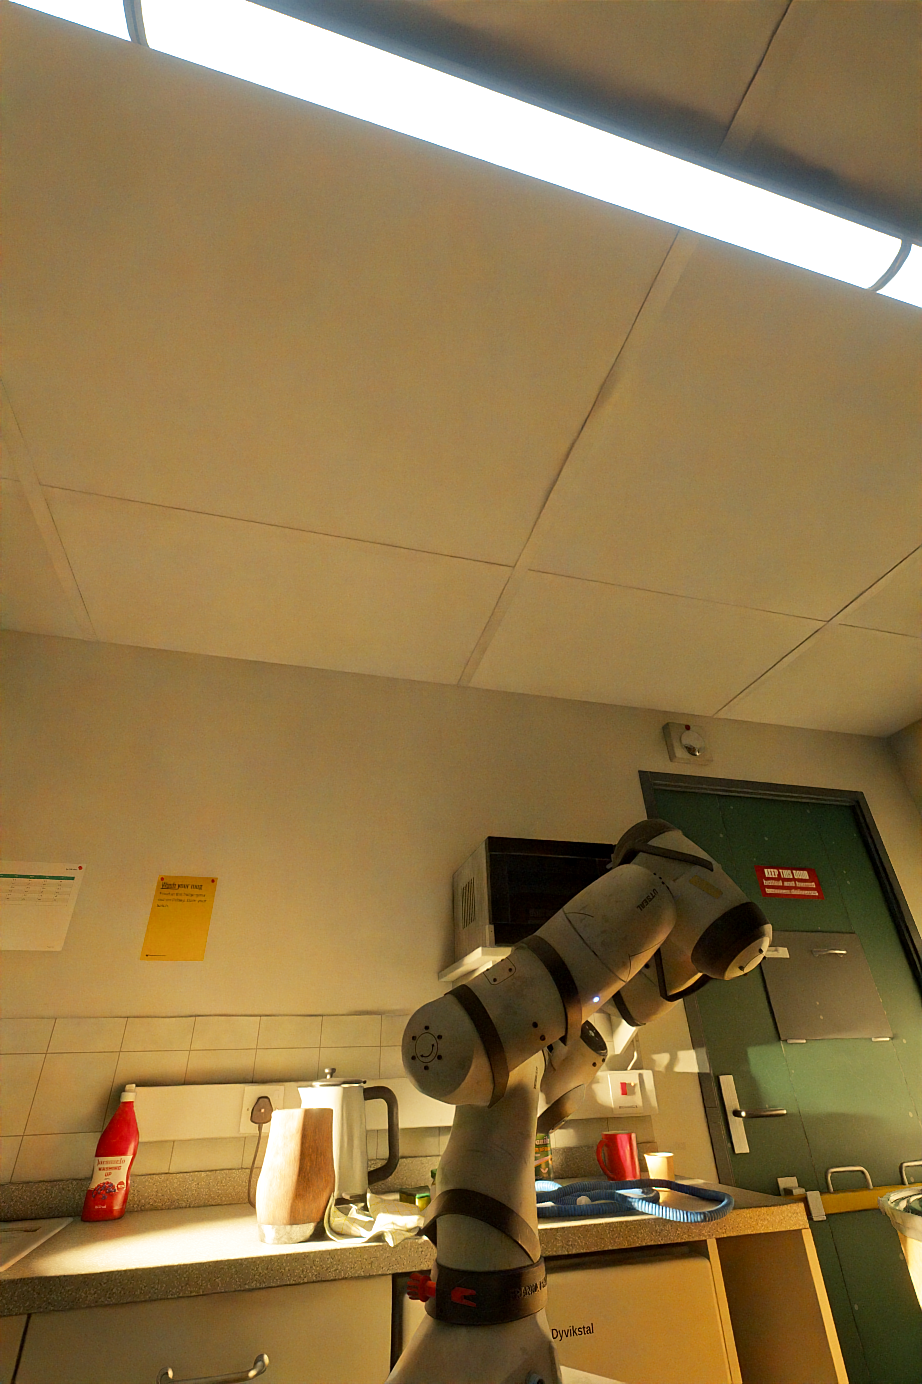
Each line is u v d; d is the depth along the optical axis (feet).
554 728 7.294
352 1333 3.033
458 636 6.443
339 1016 5.143
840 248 3.278
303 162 3.087
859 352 3.994
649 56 2.801
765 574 5.769
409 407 4.230
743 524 5.230
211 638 6.351
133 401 4.136
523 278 3.566
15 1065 4.443
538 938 2.418
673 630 6.462
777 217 3.157
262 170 3.110
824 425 4.443
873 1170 5.751
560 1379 1.911
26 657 6.048
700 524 5.216
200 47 2.581
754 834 7.387
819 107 2.967
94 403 4.140
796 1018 6.296
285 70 2.643
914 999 6.801
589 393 4.181
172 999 4.916
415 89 2.709
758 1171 5.487
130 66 2.780
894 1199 4.006
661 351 3.951
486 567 5.563
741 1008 6.225
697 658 6.916
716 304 3.718
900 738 8.528
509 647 6.635
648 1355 3.267
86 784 5.585
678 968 2.692
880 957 6.964
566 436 4.458
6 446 4.378
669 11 2.683
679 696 7.608
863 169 3.177
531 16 2.684
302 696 6.629
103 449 4.439
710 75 2.860
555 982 2.268
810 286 3.647
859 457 4.686
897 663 7.120
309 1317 3.022
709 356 3.988
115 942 5.014
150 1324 2.871
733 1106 5.694
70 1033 4.619
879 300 3.725
